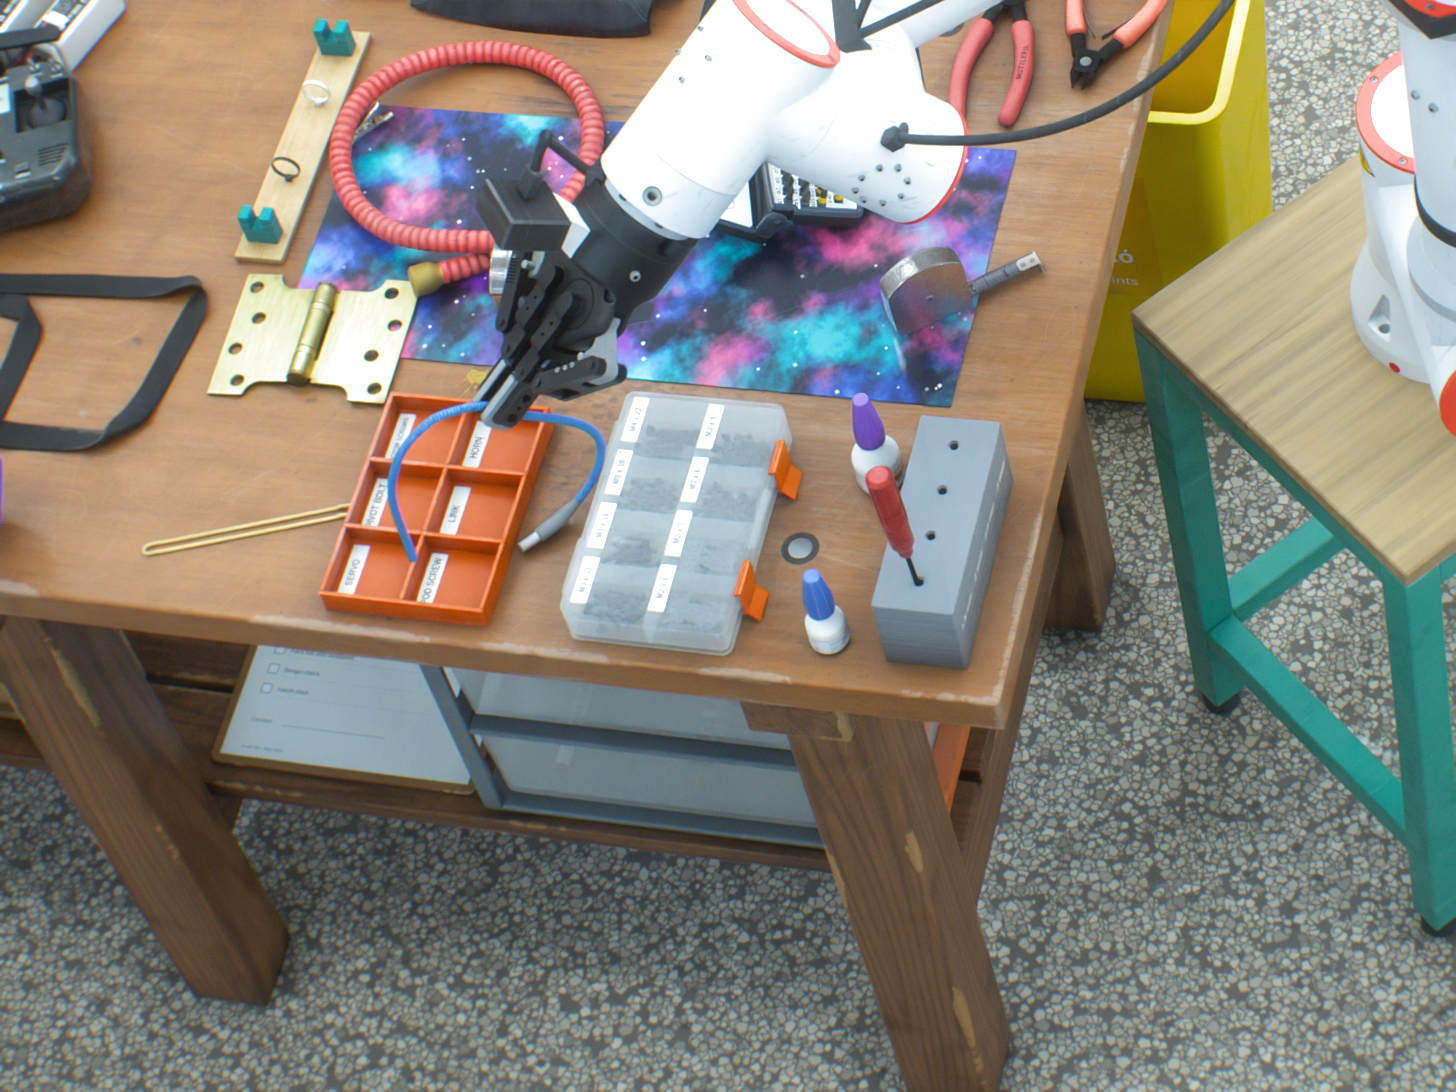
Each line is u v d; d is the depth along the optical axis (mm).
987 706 2402
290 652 3100
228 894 3072
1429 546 2661
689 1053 3087
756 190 2678
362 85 2759
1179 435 2908
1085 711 3234
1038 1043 3049
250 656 3103
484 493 2551
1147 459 3385
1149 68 2704
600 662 2461
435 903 3207
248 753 3044
